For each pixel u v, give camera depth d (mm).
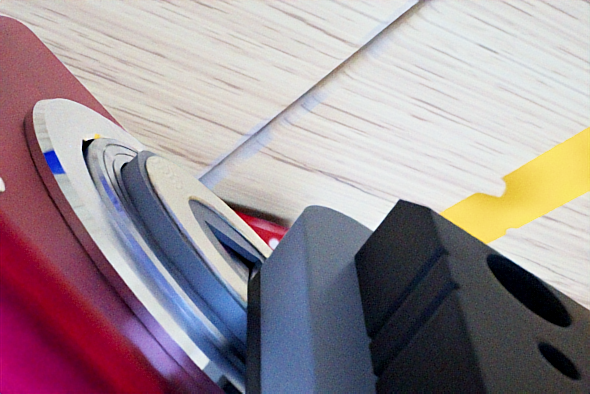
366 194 275
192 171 272
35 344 62
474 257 68
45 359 62
